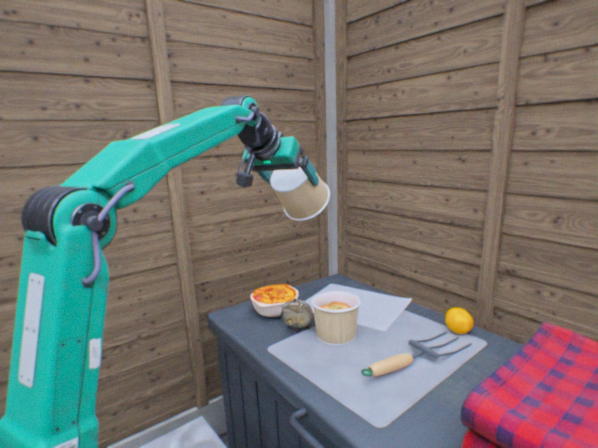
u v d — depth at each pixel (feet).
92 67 2.987
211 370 4.212
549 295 2.947
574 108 2.591
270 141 2.257
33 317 1.265
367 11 3.853
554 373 1.942
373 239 4.413
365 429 2.023
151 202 3.473
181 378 4.000
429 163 3.609
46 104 2.861
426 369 2.521
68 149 2.999
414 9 3.434
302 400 2.300
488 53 2.970
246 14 3.687
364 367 2.568
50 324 1.222
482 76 3.051
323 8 4.158
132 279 3.503
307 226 4.685
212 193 3.826
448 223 3.564
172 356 3.889
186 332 3.937
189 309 3.858
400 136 3.831
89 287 1.301
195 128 1.696
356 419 2.098
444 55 3.286
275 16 3.872
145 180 1.477
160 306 3.713
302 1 4.042
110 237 1.380
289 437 2.644
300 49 4.139
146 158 1.471
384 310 3.410
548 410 1.679
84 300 1.290
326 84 4.363
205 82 3.562
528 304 3.092
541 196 2.860
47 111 2.863
